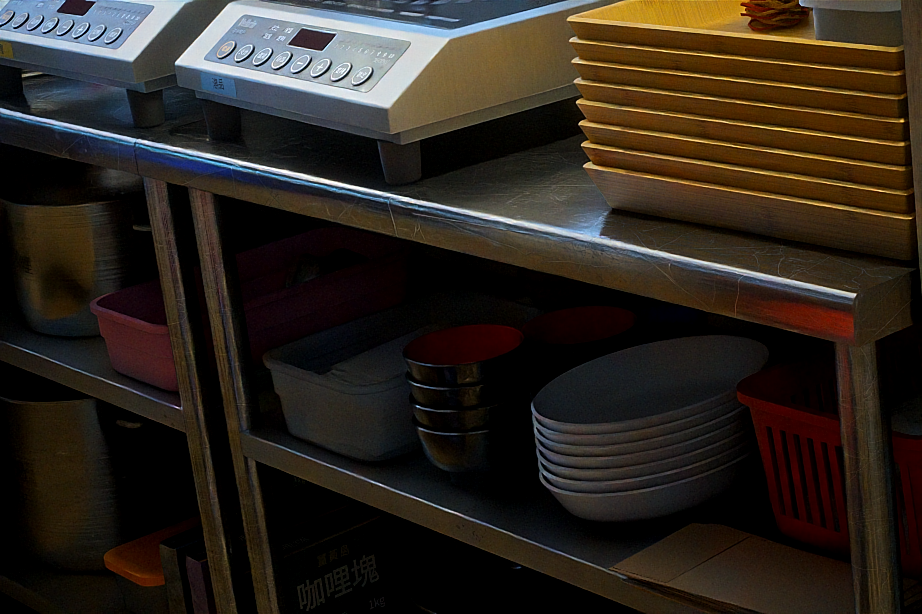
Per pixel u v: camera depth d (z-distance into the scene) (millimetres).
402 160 2118
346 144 2308
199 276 2838
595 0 2184
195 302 2563
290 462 2451
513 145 2219
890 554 1789
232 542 2644
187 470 3141
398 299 2809
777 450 2032
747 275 1760
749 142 1809
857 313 1682
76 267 2877
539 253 1951
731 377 2242
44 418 3066
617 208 1962
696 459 2108
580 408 2212
